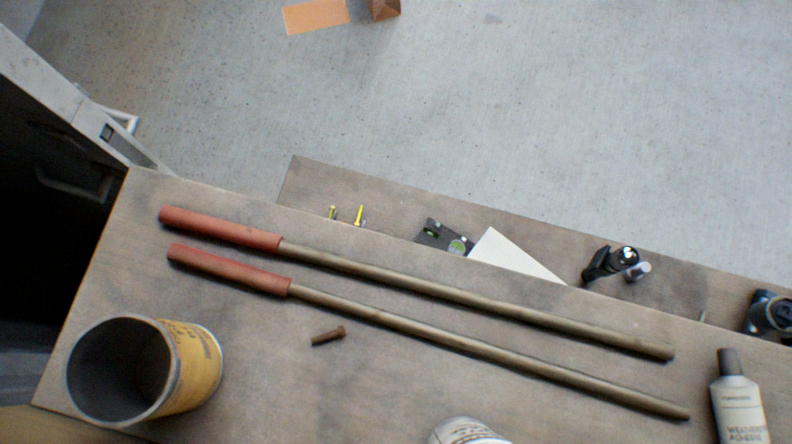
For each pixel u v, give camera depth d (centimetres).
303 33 216.3
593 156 204.9
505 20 217.8
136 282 51.4
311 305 51.0
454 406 49.0
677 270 105.8
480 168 203.7
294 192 109.2
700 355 50.0
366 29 216.8
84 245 196.7
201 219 51.2
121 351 45.9
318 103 209.5
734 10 218.9
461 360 49.9
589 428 48.6
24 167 135.6
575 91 210.9
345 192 109.2
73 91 75.0
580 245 106.9
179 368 39.7
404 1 219.6
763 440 45.3
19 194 201.0
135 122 101.6
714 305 104.3
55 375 49.5
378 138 206.3
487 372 49.6
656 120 208.3
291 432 48.4
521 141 206.2
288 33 216.1
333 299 49.9
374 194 109.2
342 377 49.5
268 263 51.8
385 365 49.8
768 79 212.2
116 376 45.4
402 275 50.5
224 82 211.4
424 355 50.0
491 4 219.4
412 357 49.9
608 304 51.1
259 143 205.8
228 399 49.1
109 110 101.9
